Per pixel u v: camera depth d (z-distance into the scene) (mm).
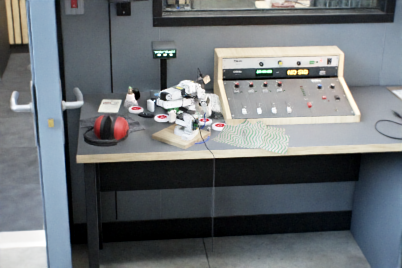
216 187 3442
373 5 3376
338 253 3418
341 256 3395
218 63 3032
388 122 2913
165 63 3079
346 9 3282
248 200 3490
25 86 5450
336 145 2703
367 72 3298
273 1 4532
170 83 3210
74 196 3374
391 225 3047
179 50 3155
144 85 3200
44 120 2196
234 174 3355
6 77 5630
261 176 3376
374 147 2720
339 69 3101
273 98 2968
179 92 2637
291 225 3559
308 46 3216
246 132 2729
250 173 3363
